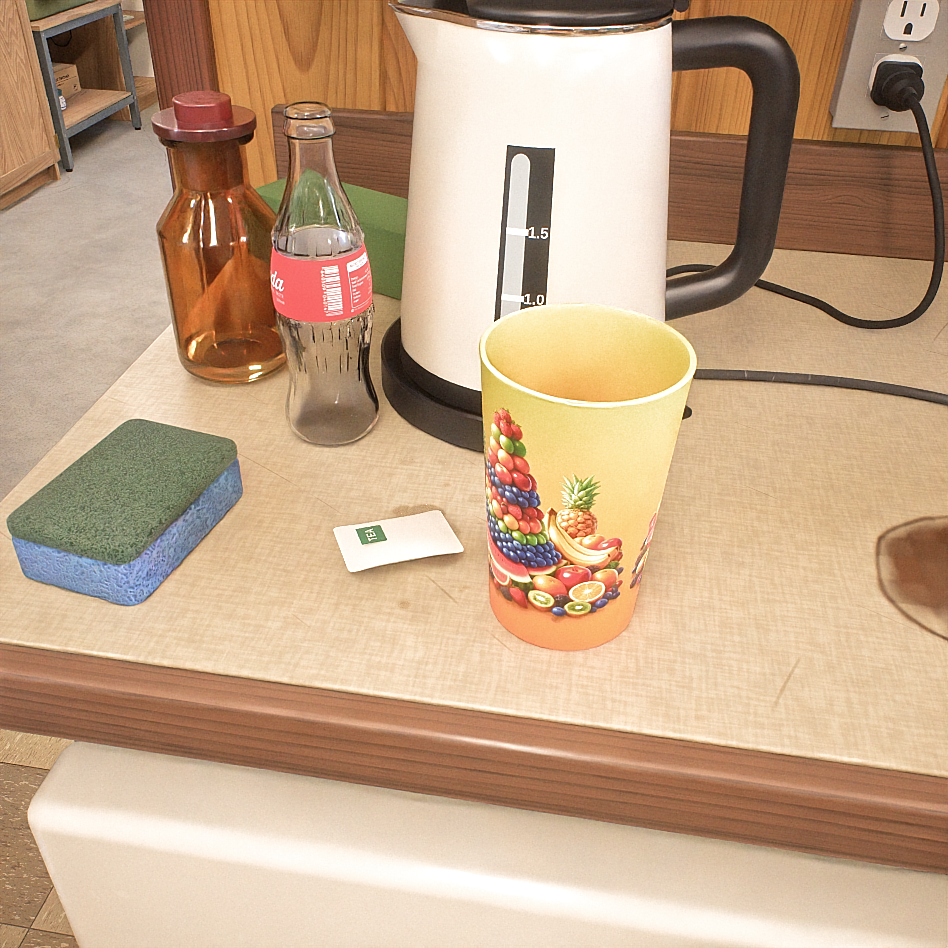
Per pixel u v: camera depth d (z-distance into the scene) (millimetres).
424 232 498
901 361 619
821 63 709
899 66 655
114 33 4025
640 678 388
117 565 402
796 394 580
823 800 345
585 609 383
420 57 467
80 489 431
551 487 346
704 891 423
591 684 384
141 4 4368
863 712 376
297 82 780
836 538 466
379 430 536
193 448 460
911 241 752
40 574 421
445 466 509
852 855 360
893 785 347
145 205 3368
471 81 441
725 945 415
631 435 331
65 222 3216
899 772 352
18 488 484
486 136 448
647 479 350
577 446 332
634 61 436
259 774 469
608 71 432
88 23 4019
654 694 381
